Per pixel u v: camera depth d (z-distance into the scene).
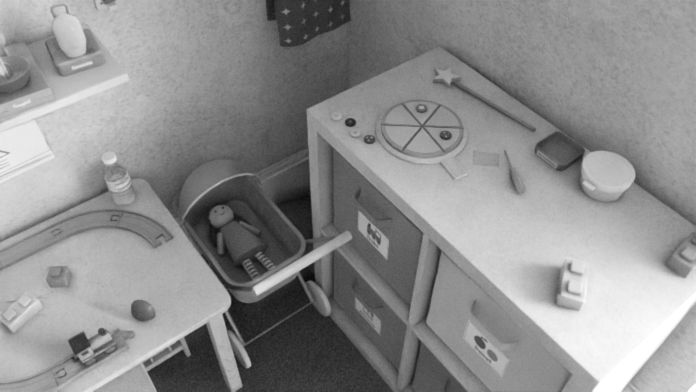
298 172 2.042
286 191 2.066
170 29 1.419
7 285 1.366
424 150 1.204
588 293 1.009
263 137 1.853
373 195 1.307
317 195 1.480
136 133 1.545
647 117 1.111
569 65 1.202
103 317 1.317
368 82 1.366
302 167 2.038
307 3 1.493
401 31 1.595
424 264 1.201
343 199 1.448
